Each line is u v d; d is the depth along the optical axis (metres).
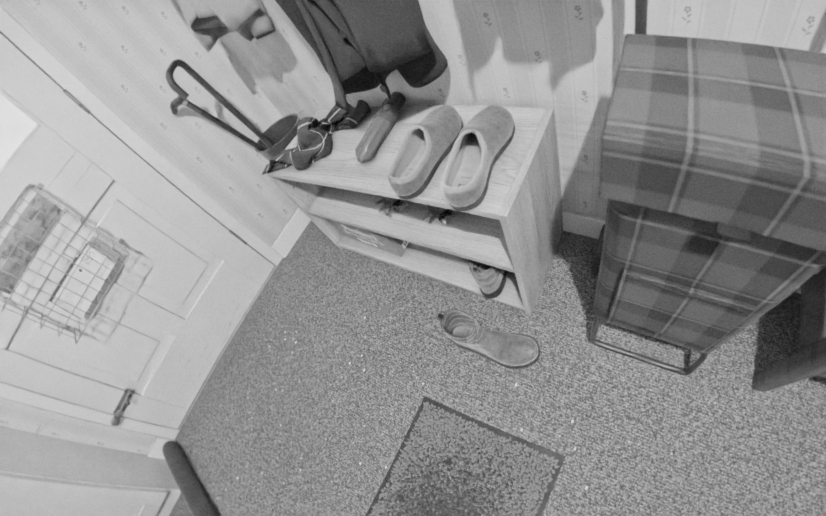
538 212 0.703
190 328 1.167
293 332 1.211
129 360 0.982
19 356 0.666
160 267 1.029
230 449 1.042
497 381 0.846
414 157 0.694
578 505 0.612
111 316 0.913
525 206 0.617
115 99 0.762
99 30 0.657
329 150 0.865
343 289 1.224
